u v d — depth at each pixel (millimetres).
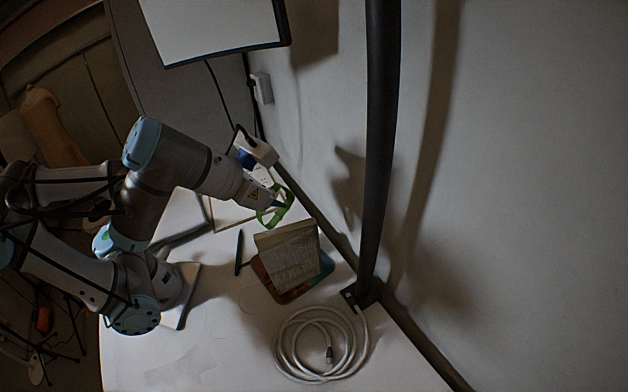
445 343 317
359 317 403
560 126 102
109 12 414
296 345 372
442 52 170
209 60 671
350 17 249
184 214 663
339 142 414
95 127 1903
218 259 539
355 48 270
